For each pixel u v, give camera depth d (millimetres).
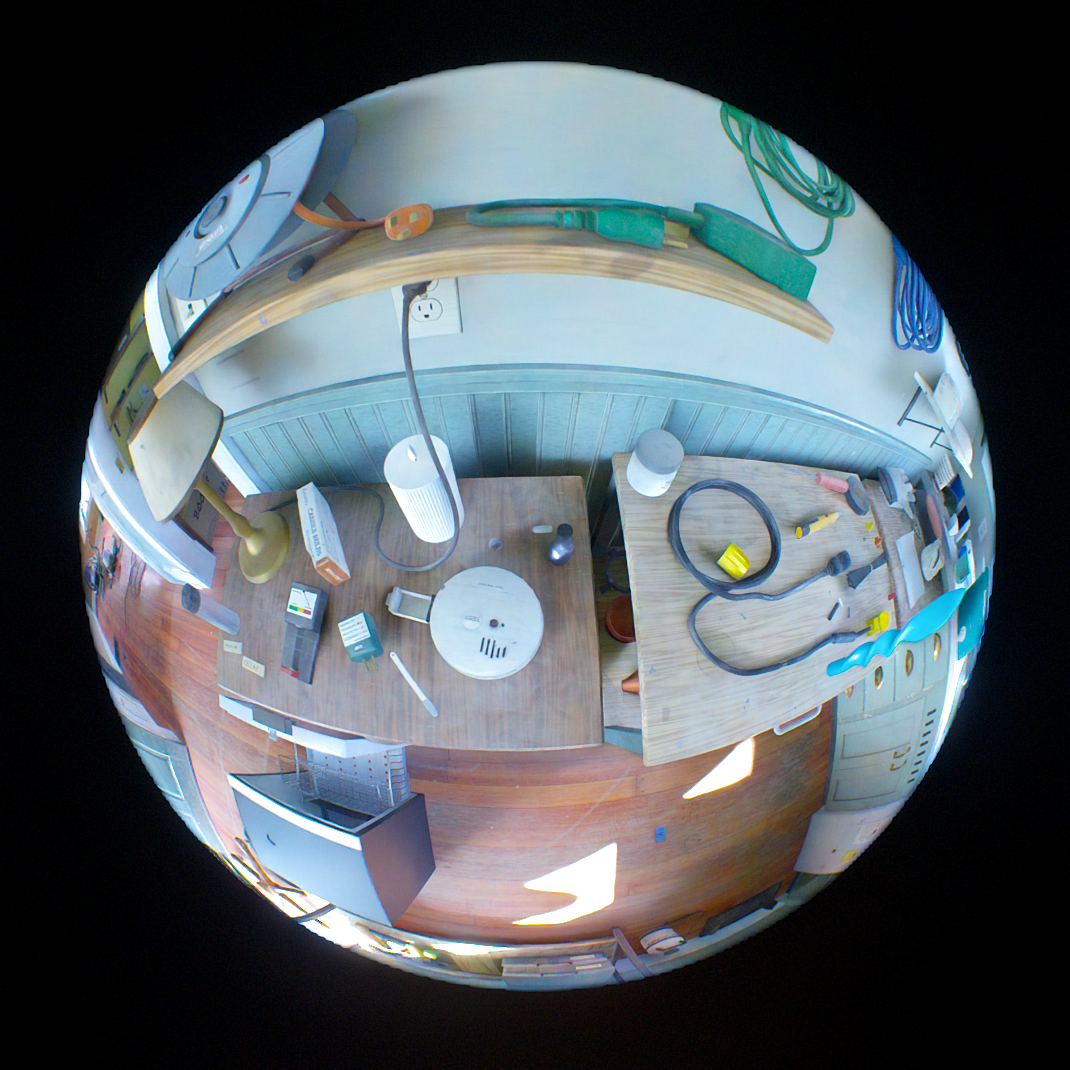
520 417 487
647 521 443
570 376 408
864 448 498
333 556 406
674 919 525
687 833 830
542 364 406
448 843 823
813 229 158
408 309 257
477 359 397
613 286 310
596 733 372
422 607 432
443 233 159
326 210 174
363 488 505
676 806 900
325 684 378
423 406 455
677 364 402
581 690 396
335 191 155
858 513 461
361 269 137
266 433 445
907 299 104
